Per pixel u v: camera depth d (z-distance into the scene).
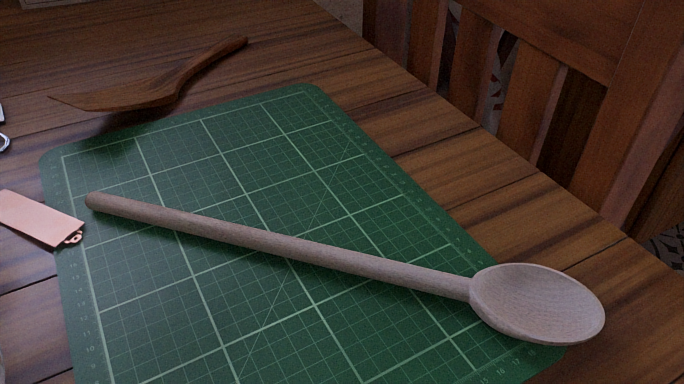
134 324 0.253
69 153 0.358
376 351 0.243
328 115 0.398
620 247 0.299
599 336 0.254
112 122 0.393
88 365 0.236
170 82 0.424
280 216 0.312
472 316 0.258
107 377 0.232
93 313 0.258
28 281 0.276
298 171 0.345
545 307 0.257
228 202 0.321
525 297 0.261
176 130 0.380
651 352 0.247
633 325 0.259
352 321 0.255
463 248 0.293
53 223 0.302
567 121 1.215
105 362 0.237
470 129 0.391
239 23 0.535
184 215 0.293
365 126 0.392
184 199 0.323
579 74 1.143
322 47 0.494
